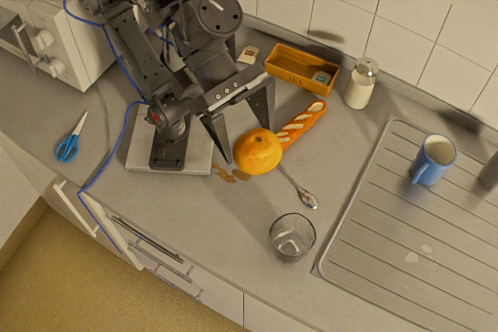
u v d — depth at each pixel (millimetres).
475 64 841
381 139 957
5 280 1627
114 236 1317
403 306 764
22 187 1609
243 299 1104
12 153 1289
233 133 960
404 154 942
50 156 917
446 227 850
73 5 812
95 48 954
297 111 996
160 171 898
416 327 743
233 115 985
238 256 816
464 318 746
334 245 829
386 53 969
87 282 1658
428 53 897
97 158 918
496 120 919
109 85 1027
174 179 898
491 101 888
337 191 893
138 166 890
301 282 792
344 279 793
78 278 1664
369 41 969
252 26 1128
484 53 805
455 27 801
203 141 926
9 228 1619
